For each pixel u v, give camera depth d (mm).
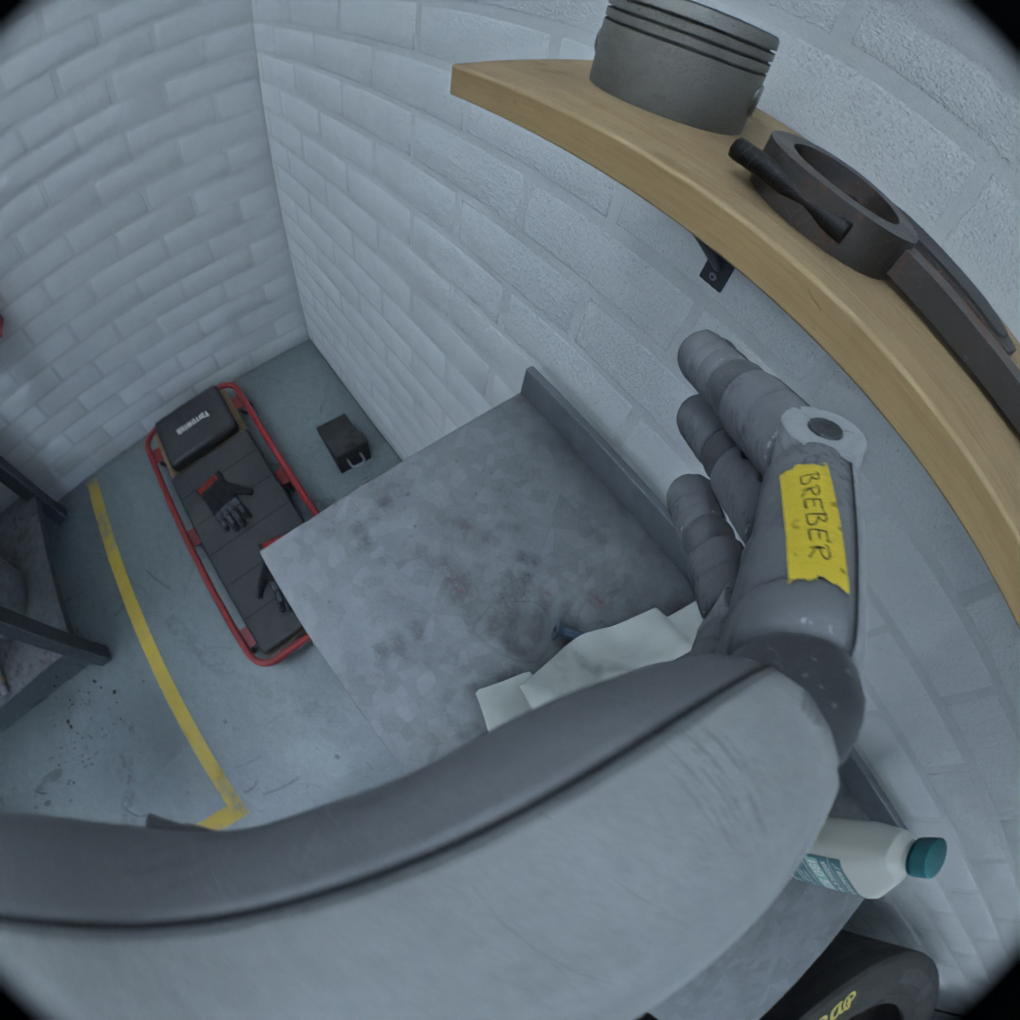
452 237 631
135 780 1002
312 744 1153
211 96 745
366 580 517
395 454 1548
